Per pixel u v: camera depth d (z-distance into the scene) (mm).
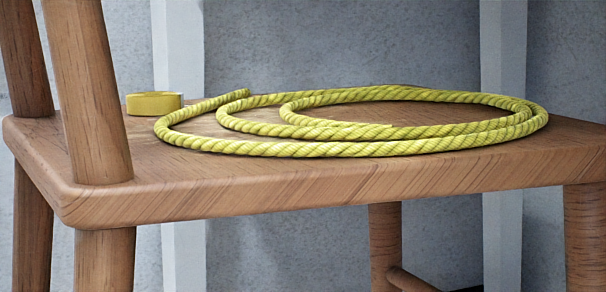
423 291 981
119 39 1274
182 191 612
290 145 671
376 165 649
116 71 1277
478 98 893
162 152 709
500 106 869
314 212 1436
